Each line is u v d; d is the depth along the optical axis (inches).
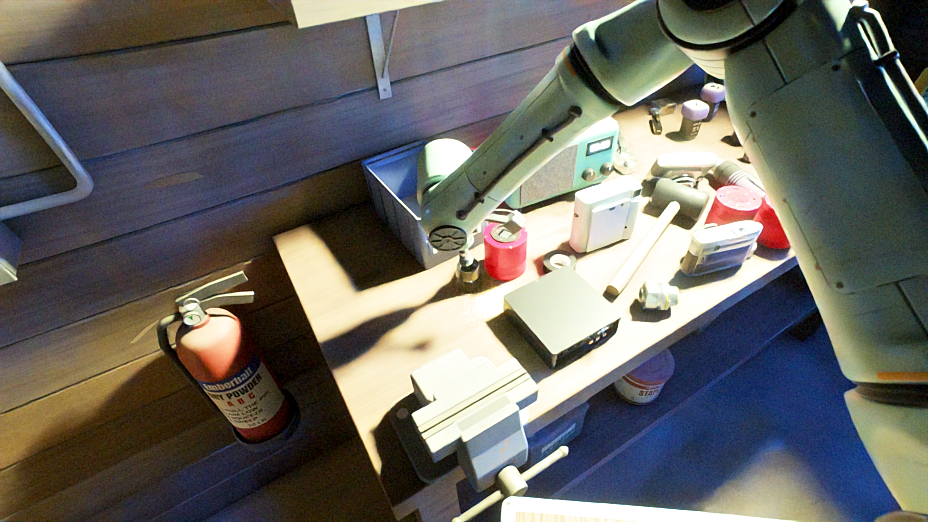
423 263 33.66
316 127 34.57
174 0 26.21
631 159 43.01
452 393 21.08
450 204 21.14
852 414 11.79
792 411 62.03
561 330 27.64
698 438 59.67
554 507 18.67
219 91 29.84
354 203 40.23
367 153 38.11
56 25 24.50
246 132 32.14
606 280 32.75
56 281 31.33
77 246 30.76
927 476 10.21
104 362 36.41
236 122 31.53
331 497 55.77
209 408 44.94
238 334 35.95
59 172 28.00
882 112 10.89
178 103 29.05
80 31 25.05
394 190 39.36
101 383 37.37
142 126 28.76
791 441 59.11
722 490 55.04
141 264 33.54
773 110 12.10
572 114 16.75
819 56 11.48
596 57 15.65
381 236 37.06
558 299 29.44
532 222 37.75
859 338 10.96
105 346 35.69
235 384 36.97
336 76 33.20
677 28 13.41
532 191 37.19
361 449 59.97
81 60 25.68
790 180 11.90
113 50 26.32
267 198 35.71
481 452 20.17
